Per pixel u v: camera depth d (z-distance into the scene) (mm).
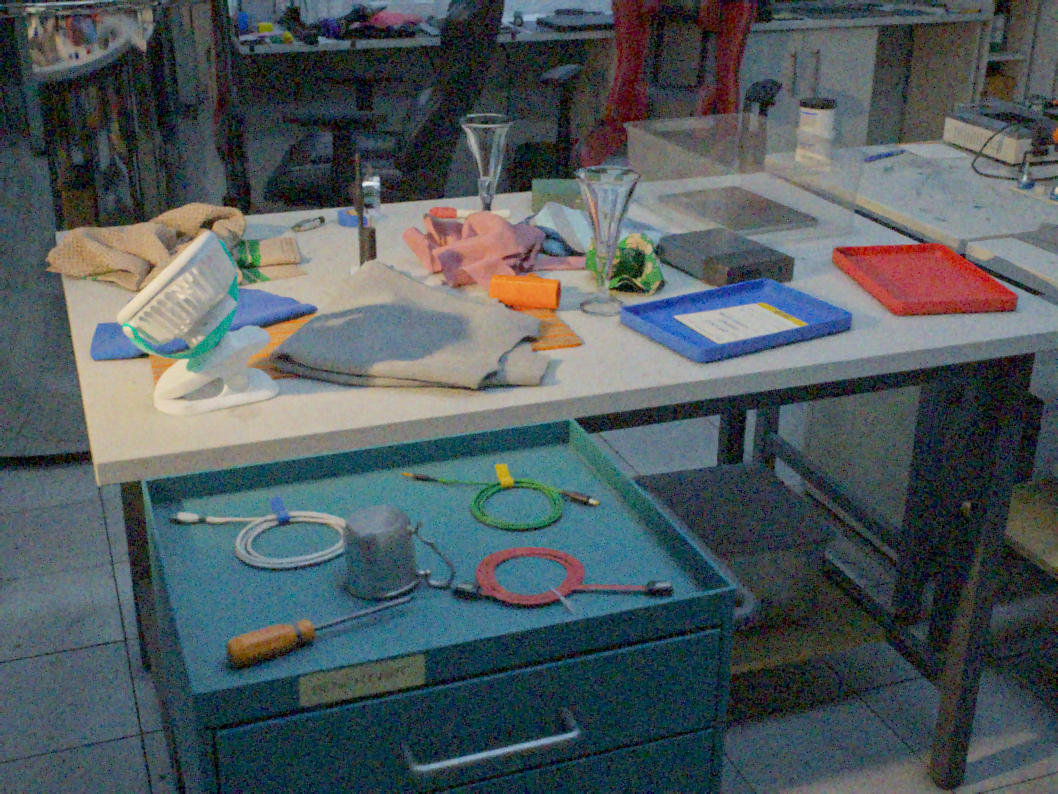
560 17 4785
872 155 2767
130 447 1437
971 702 2094
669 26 4581
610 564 1253
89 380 1606
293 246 2102
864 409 2831
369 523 1189
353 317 1689
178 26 2998
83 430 3152
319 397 1566
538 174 4969
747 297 1901
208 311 1482
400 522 1187
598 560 1259
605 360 1682
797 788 2158
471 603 1188
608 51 4770
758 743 2262
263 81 4795
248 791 1058
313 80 4832
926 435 2437
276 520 1316
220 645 1124
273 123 4863
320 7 4701
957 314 1853
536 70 5134
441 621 1161
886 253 2083
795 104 5076
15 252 2957
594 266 1960
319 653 1115
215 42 3130
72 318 1804
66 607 2629
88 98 2894
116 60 2903
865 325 1809
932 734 2289
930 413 2418
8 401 3089
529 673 1112
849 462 2911
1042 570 2211
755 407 1744
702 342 1735
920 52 5607
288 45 4328
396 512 1205
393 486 1395
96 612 2613
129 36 2906
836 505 2982
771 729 2297
